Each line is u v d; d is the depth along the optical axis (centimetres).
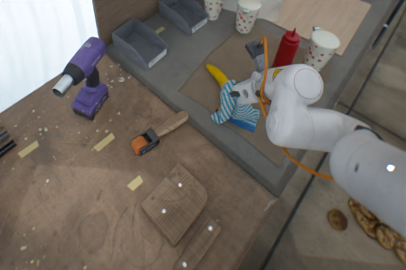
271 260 137.2
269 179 80.5
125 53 114.3
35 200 77.5
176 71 108.8
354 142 40.6
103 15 109.6
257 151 86.3
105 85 97.7
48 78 161.2
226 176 81.2
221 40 120.4
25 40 140.0
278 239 143.8
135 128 92.2
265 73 62.0
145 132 87.8
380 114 192.0
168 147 87.6
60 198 77.8
